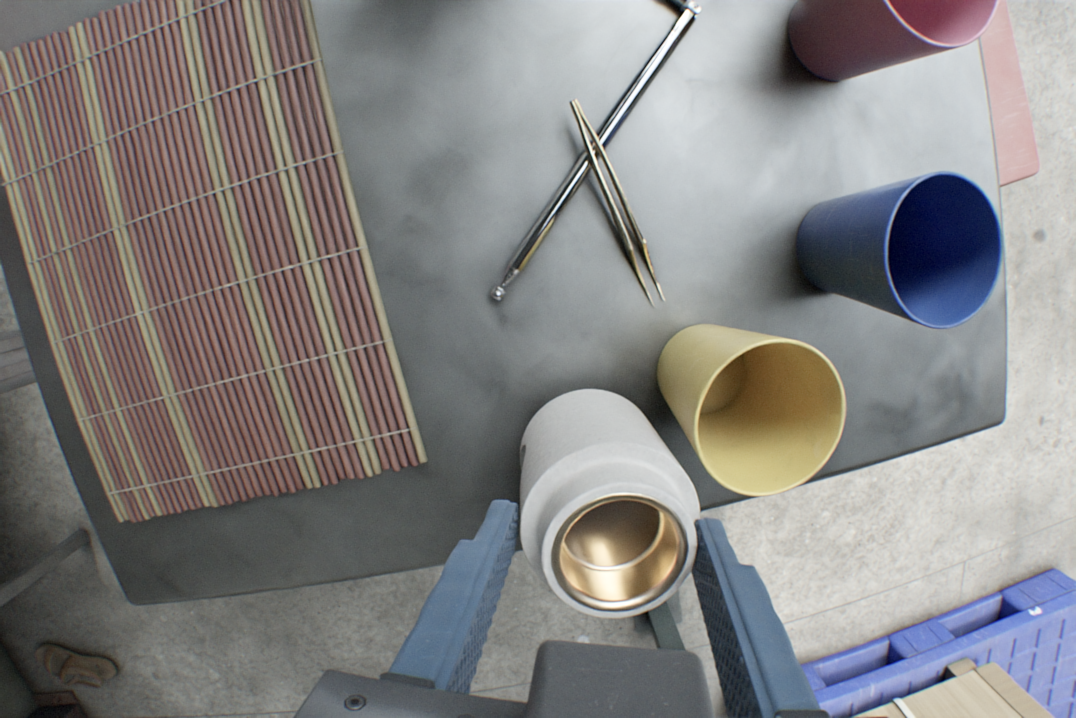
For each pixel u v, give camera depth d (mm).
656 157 301
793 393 273
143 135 281
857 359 332
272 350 314
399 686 110
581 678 88
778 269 317
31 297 301
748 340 233
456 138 294
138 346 309
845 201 267
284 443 327
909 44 205
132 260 298
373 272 308
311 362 316
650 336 323
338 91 285
